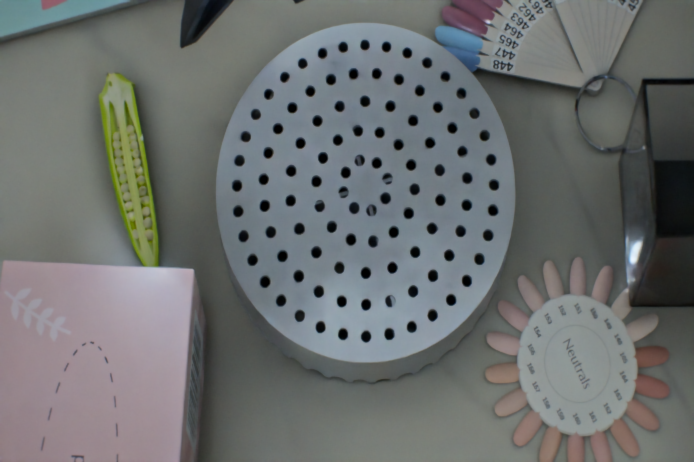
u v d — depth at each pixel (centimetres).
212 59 83.2
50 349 70.0
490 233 79.5
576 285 78.2
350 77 82.8
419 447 75.5
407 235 76.3
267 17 84.1
